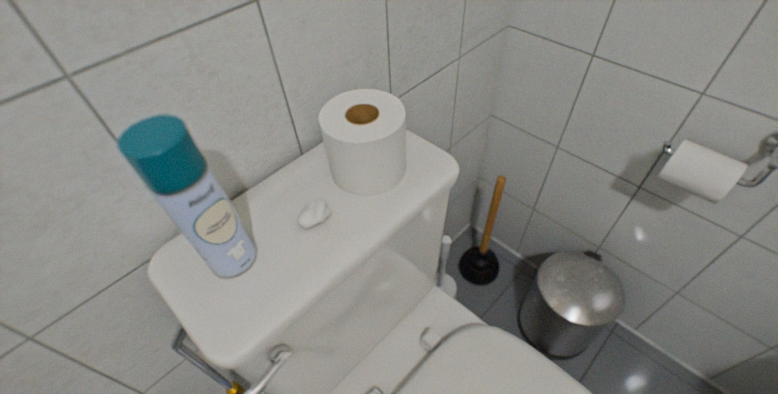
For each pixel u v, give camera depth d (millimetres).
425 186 549
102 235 454
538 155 1039
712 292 912
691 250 888
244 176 561
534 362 700
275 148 575
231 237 425
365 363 756
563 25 796
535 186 1113
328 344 583
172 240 509
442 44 738
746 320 893
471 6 740
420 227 594
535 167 1071
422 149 597
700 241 860
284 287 456
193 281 467
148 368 627
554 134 965
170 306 454
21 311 433
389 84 687
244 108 502
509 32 890
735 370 996
